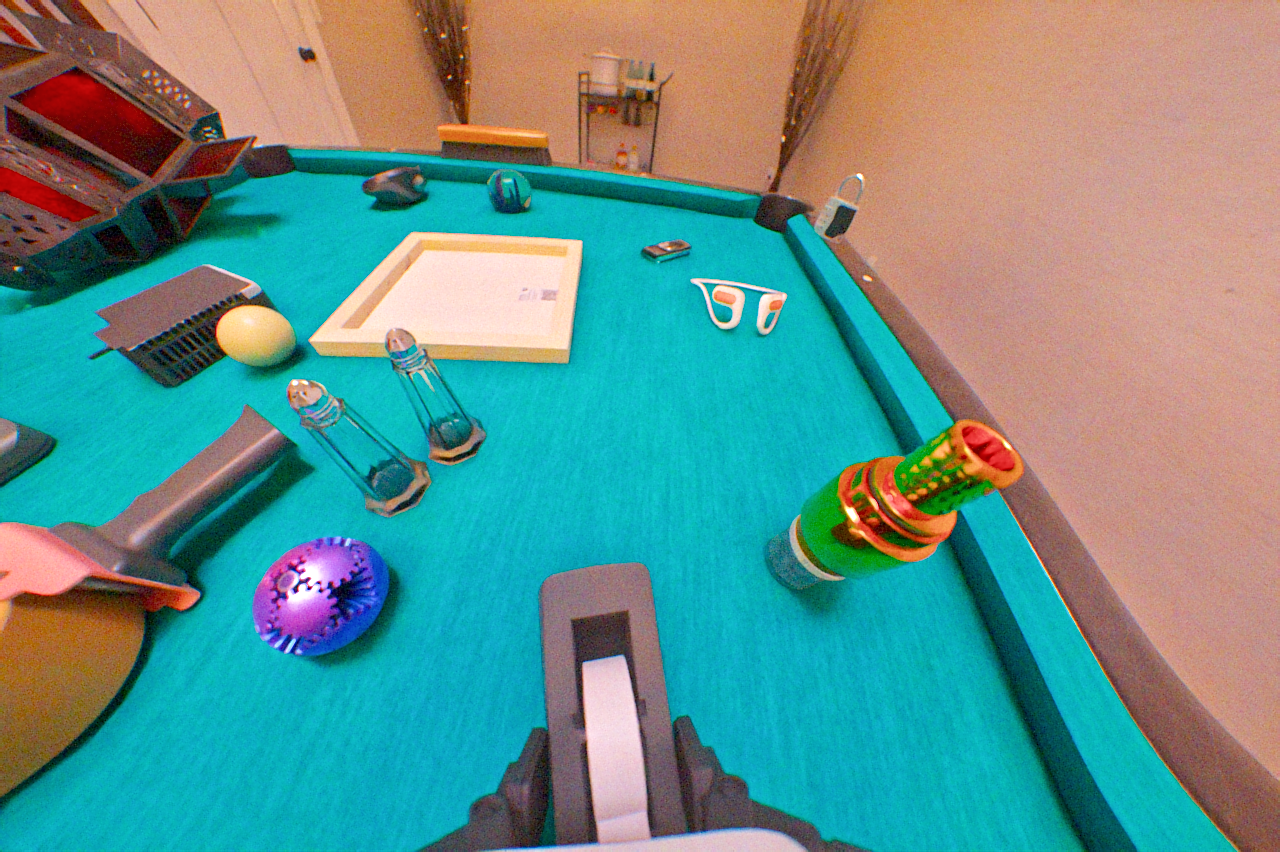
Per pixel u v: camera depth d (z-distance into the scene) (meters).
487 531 0.211
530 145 0.607
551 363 0.320
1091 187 0.804
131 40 0.915
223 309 0.269
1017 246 1.015
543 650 0.135
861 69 1.994
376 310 0.343
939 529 0.119
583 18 2.220
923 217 1.443
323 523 0.200
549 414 0.279
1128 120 0.727
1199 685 0.541
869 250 1.821
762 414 0.305
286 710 0.140
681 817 0.113
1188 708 0.140
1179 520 0.596
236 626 0.158
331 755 0.132
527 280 0.410
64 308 0.304
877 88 1.822
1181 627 0.571
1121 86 0.742
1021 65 0.997
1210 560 0.551
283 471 0.219
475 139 0.599
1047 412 0.891
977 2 1.164
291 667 0.151
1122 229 0.735
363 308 0.327
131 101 0.338
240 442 0.182
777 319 0.417
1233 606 0.521
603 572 0.144
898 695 0.171
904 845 0.130
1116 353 0.737
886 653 0.185
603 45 2.338
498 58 2.433
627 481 0.246
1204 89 0.620
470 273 0.410
